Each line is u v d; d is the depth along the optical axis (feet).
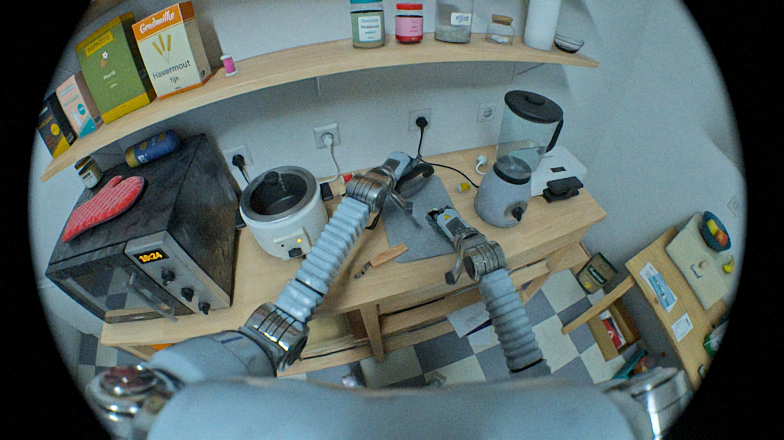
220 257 1.997
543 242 2.366
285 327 1.215
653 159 3.248
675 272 2.411
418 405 0.367
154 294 1.536
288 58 1.714
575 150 4.227
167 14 1.076
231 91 1.433
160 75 1.340
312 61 1.596
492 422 0.307
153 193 1.539
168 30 1.153
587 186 4.986
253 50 1.892
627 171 3.877
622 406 0.346
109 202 1.364
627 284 2.801
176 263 1.397
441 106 2.873
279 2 1.682
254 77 1.473
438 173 3.086
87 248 1.172
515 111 1.729
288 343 1.159
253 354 0.889
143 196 1.524
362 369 4.151
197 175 1.859
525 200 2.259
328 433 0.300
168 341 1.733
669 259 2.570
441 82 2.654
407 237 2.450
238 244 2.432
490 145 3.488
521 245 2.357
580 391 0.354
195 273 1.542
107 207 1.328
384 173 1.897
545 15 1.754
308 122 2.559
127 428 0.283
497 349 4.271
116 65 1.147
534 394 0.358
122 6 1.097
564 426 0.272
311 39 1.994
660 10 2.064
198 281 1.581
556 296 4.877
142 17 1.269
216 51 1.773
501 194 2.254
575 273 5.140
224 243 2.145
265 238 2.048
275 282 2.156
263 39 1.857
